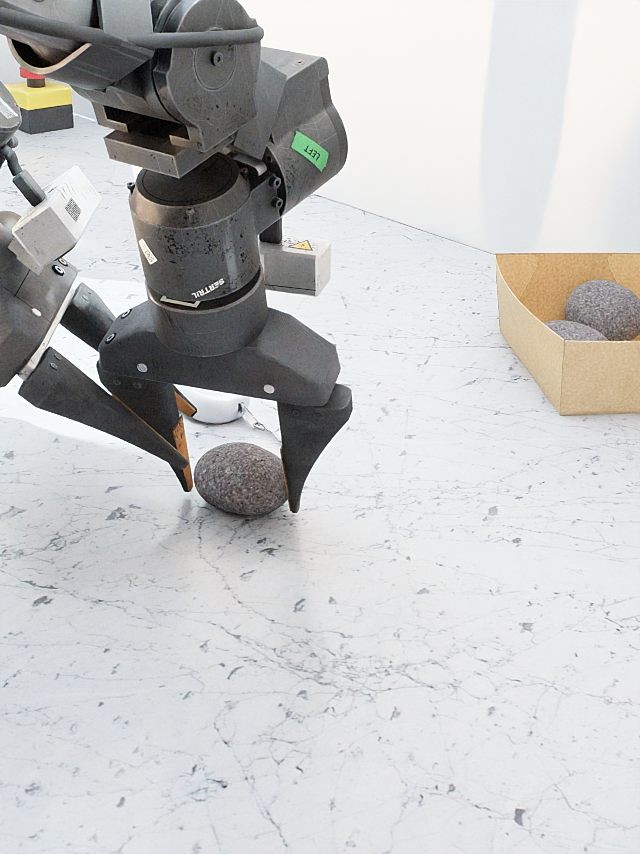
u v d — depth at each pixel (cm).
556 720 54.0
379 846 47.0
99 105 52.3
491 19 105.4
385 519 69.3
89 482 72.1
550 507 71.1
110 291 101.5
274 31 127.2
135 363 61.3
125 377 63.6
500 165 109.7
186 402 71.0
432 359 90.5
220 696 54.8
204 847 46.7
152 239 53.4
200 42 46.2
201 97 48.3
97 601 61.1
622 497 72.5
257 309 57.6
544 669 57.3
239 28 48.7
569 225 105.9
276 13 126.1
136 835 47.1
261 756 51.3
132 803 48.6
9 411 80.4
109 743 51.7
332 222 121.2
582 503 71.7
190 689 55.1
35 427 78.4
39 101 150.0
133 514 68.9
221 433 78.4
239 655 57.5
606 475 74.9
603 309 92.5
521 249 110.8
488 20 105.7
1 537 66.3
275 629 59.5
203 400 78.5
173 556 65.1
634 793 50.0
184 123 49.0
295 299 101.1
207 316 55.9
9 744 51.5
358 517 69.4
